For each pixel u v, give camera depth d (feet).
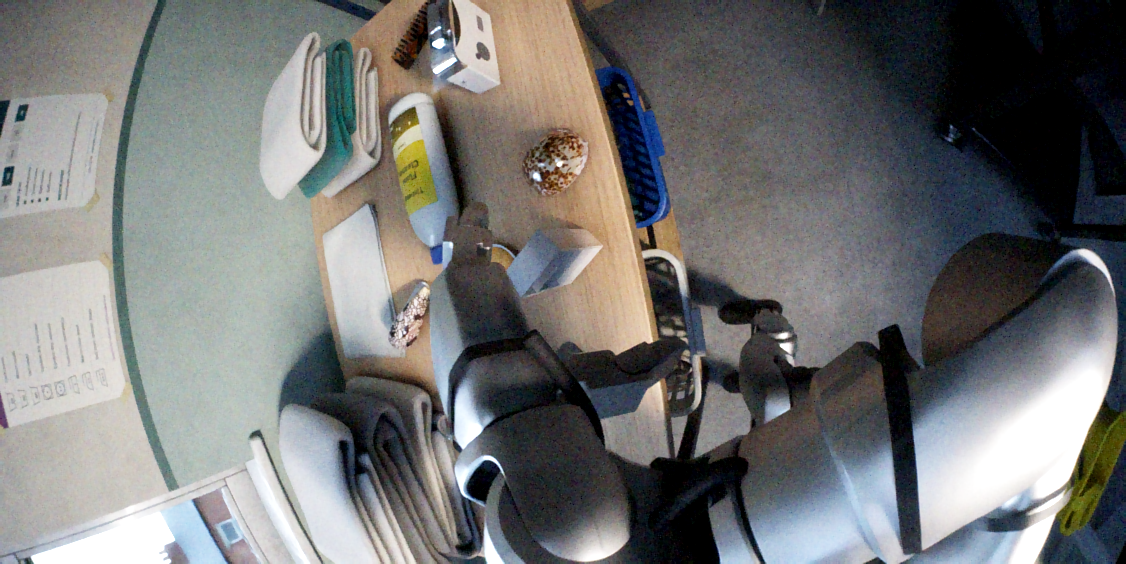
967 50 1.266
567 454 0.346
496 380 0.425
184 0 1.014
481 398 0.413
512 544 0.277
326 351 2.060
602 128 1.121
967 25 1.156
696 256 3.610
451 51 1.023
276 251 1.840
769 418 1.396
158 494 0.854
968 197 1.977
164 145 1.145
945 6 1.496
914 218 2.401
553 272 0.992
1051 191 0.932
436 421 1.623
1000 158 1.359
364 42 1.646
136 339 0.976
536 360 0.463
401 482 1.354
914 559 0.192
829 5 2.379
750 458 0.279
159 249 1.149
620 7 3.204
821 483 0.204
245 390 1.514
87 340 0.697
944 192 2.152
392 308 1.700
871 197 2.632
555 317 1.292
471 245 0.611
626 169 3.382
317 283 2.084
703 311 3.643
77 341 0.638
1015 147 1.187
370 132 1.570
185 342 1.241
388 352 1.754
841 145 2.708
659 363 0.589
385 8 1.546
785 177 3.059
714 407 3.686
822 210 2.921
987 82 1.229
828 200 2.874
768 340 2.070
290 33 1.885
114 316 0.870
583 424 0.396
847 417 0.201
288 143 1.232
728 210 3.390
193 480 1.072
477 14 1.158
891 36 2.091
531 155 1.115
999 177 1.662
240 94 1.586
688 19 3.196
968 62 1.303
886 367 0.188
